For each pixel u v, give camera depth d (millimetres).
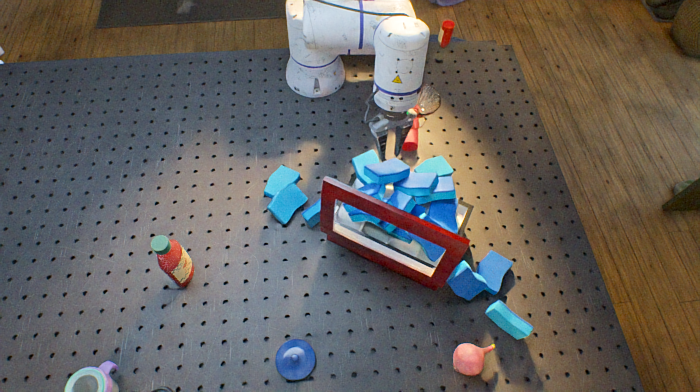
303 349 1051
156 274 1150
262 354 1060
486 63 1569
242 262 1174
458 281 1084
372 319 1110
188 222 1226
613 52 2850
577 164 2397
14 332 1064
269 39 2801
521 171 1345
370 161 1171
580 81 2708
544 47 2848
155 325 1085
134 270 1153
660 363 1887
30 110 1405
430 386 1036
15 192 1256
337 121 1418
